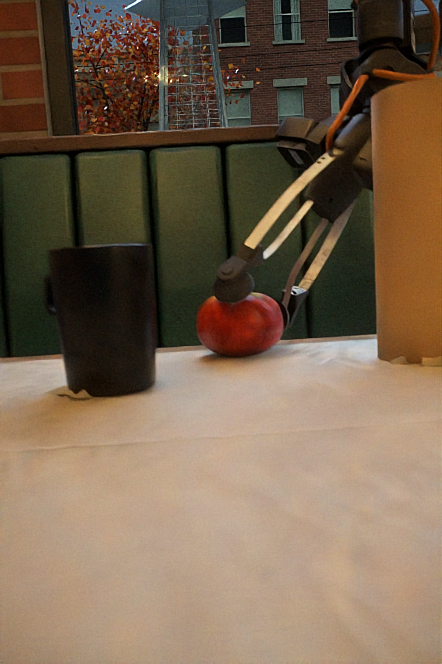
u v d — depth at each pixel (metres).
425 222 0.451
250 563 0.180
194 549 0.191
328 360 0.520
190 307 1.066
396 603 0.155
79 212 1.064
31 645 0.147
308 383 0.431
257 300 0.543
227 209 1.081
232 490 0.238
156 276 1.076
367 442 0.288
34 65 1.189
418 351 0.467
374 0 0.539
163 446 0.301
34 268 1.057
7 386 0.489
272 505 0.221
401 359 0.472
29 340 1.062
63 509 0.229
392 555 0.180
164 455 0.287
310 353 0.563
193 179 1.067
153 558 0.187
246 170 1.069
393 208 0.464
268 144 1.074
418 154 0.446
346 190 0.558
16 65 1.188
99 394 0.418
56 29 1.219
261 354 0.575
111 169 1.063
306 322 1.083
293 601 0.159
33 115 1.201
